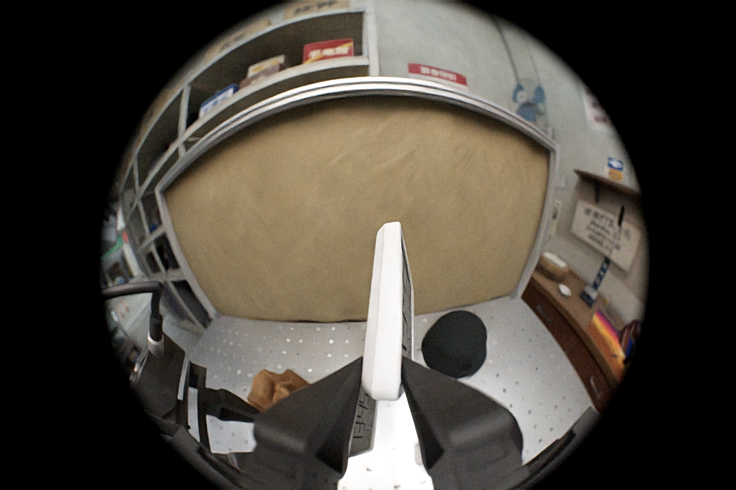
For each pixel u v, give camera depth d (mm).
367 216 330
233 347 359
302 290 426
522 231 373
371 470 125
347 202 310
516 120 175
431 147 257
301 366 349
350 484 89
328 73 284
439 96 175
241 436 124
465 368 271
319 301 445
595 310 207
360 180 290
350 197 306
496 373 273
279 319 486
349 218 328
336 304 463
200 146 149
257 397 200
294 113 199
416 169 283
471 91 497
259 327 456
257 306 454
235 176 243
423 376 56
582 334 194
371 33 144
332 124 224
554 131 331
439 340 320
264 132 208
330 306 461
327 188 295
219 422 125
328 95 178
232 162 223
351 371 69
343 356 386
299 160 256
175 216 240
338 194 301
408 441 180
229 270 375
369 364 76
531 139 214
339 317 494
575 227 429
